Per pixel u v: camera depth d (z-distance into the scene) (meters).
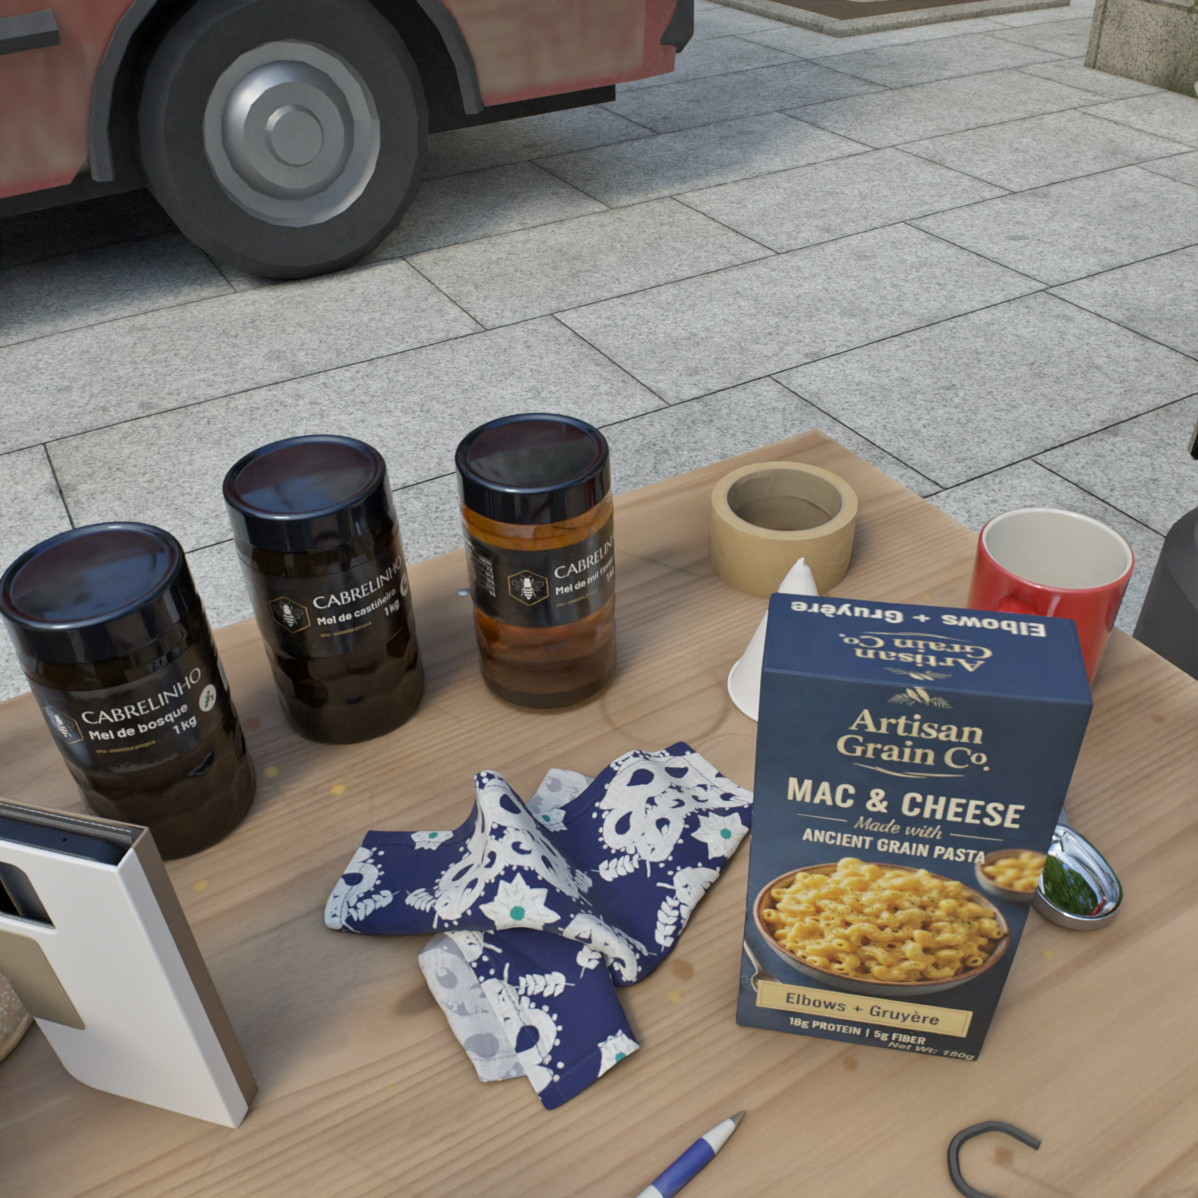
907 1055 0.485
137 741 0.525
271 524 0.547
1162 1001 0.501
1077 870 0.558
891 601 0.732
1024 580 0.590
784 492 0.784
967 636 0.379
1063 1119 0.460
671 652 0.697
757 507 0.790
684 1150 0.455
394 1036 0.498
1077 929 0.527
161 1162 0.454
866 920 0.434
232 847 0.584
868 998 0.465
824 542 0.713
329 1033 0.500
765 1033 0.495
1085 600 0.585
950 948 0.435
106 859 0.371
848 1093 0.473
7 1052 0.487
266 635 0.604
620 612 0.729
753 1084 0.477
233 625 0.728
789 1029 0.491
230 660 0.701
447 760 0.628
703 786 0.605
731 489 0.760
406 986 0.517
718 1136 0.453
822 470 0.770
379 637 0.605
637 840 0.564
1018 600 0.594
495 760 0.627
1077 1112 0.463
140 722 0.520
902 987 0.456
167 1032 0.426
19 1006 0.492
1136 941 0.527
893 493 0.833
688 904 0.536
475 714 0.657
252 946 0.536
